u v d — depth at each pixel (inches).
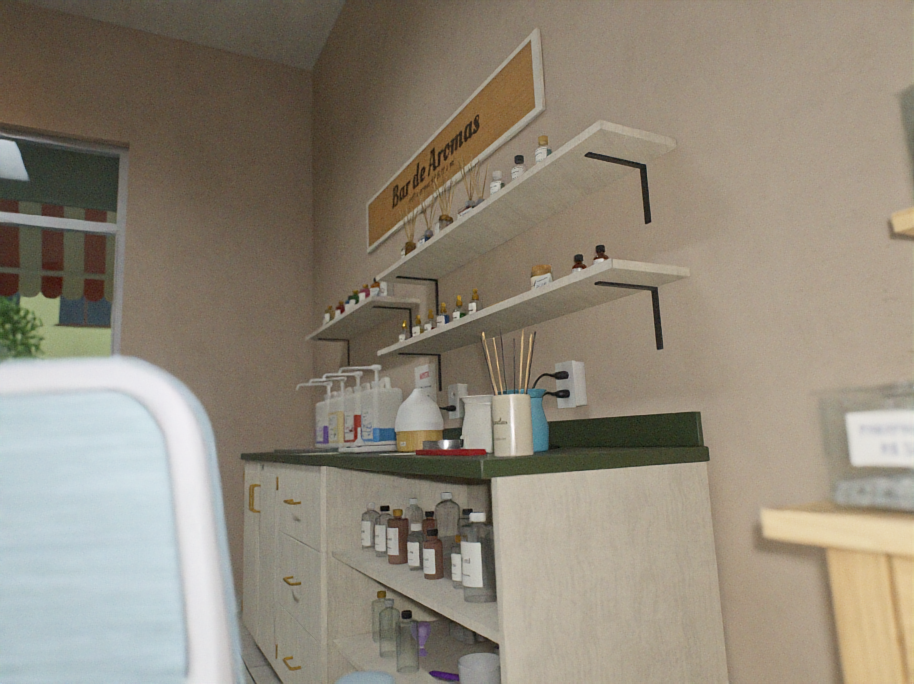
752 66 46.87
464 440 56.93
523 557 39.83
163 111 150.48
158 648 19.32
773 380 44.35
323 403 122.36
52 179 146.94
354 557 67.54
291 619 83.62
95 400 17.65
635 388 56.46
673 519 46.17
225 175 154.90
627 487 44.65
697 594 46.07
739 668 45.90
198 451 16.88
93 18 146.35
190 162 151.49
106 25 147.61
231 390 147.41
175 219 147.77
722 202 48.81
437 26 97.92
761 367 45.24
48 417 17.73
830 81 41.50
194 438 16.76
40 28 140.96
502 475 39.56
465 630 68.33
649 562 44.48
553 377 67.50
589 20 64.34
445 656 64.12
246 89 160.95
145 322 141.22
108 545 18.55
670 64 54.19
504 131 77.34
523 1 75.79
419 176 100.35
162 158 148.63
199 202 150.95
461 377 86.33
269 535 97.86
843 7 40.91
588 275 49.87
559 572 40.89
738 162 47.65
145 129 147.91
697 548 46.80
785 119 44.30
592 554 42.32
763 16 46.20
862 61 39.70
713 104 49.94
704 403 49.61
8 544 18.48
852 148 40.05
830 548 21.80
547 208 66.28
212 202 152.38
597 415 60.91
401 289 107.02
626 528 44.02
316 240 159.10
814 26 42.64
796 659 42.06
